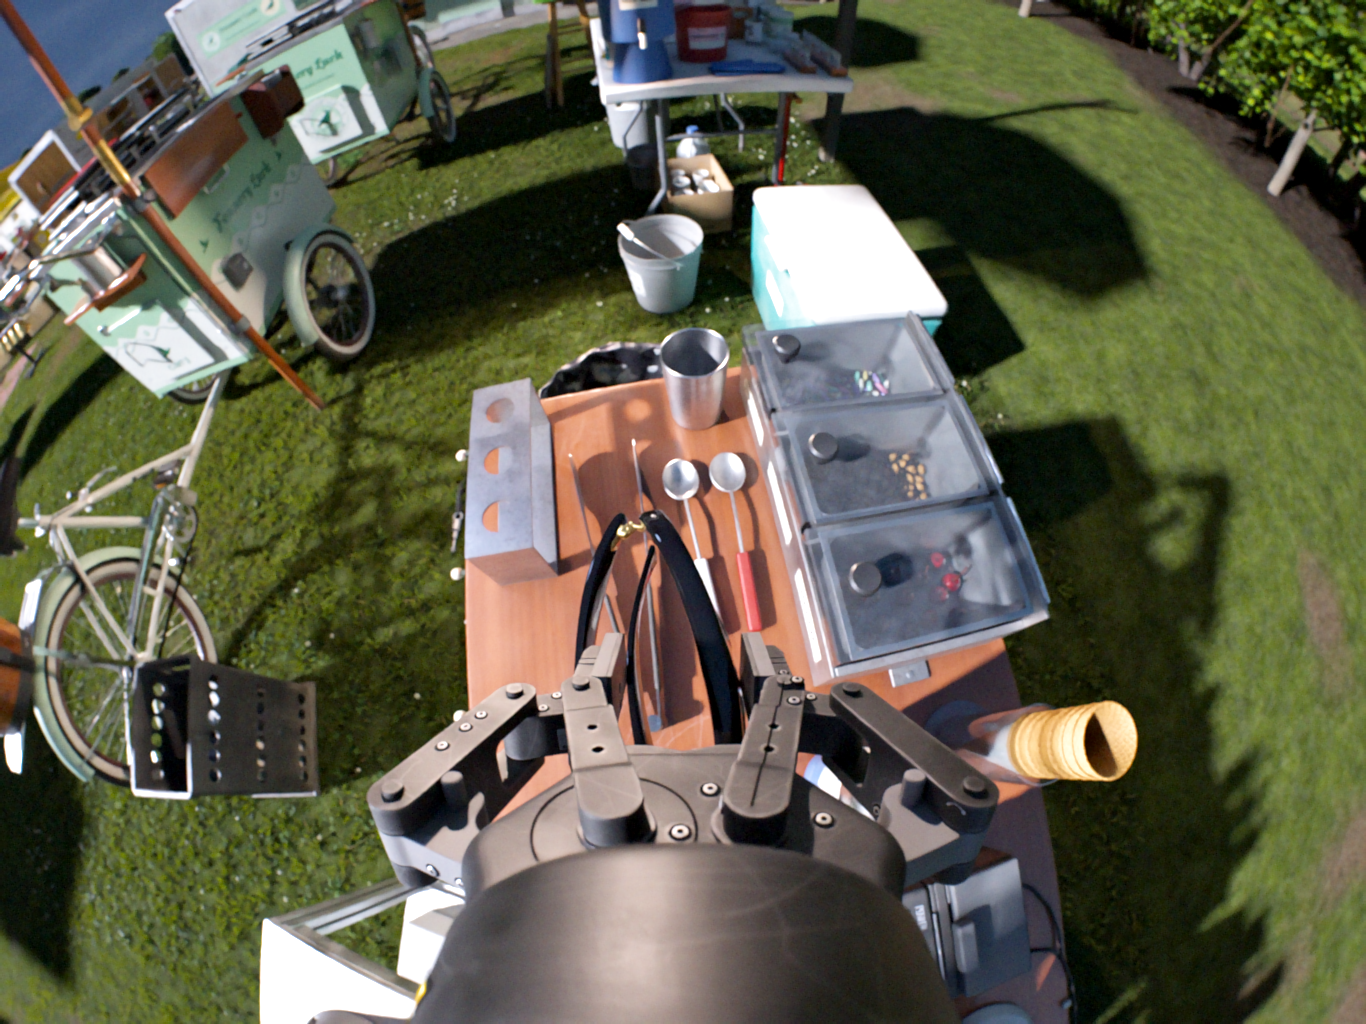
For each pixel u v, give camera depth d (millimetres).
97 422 1816
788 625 476
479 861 73
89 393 1957
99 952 718
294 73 1440
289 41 1300
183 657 791
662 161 1432
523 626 487
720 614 475
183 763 842
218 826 1022
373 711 1169
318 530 1408
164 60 4698
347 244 1512
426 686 1204
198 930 866
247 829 1014
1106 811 951
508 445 472
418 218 2113
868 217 1280
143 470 993
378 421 1567
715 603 476
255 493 1465
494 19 4376
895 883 69
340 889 979
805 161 2084
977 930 285
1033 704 1106
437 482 1450
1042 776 284
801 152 2148
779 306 1397
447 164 2313
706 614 167
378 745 1141
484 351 1653
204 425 1260
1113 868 898
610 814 77
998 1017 291
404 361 1676
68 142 3256
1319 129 1030
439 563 1342
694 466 550
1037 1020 291
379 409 1589
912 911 305
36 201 3632
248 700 938
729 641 195
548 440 570
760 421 504
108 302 828
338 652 1245
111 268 717
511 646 479
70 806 967
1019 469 1381
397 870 85
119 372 1981
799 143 2169
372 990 445
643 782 97
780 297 1366
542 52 3314
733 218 1914
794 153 2169
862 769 125
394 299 1840
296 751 1055
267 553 1383
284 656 1218
